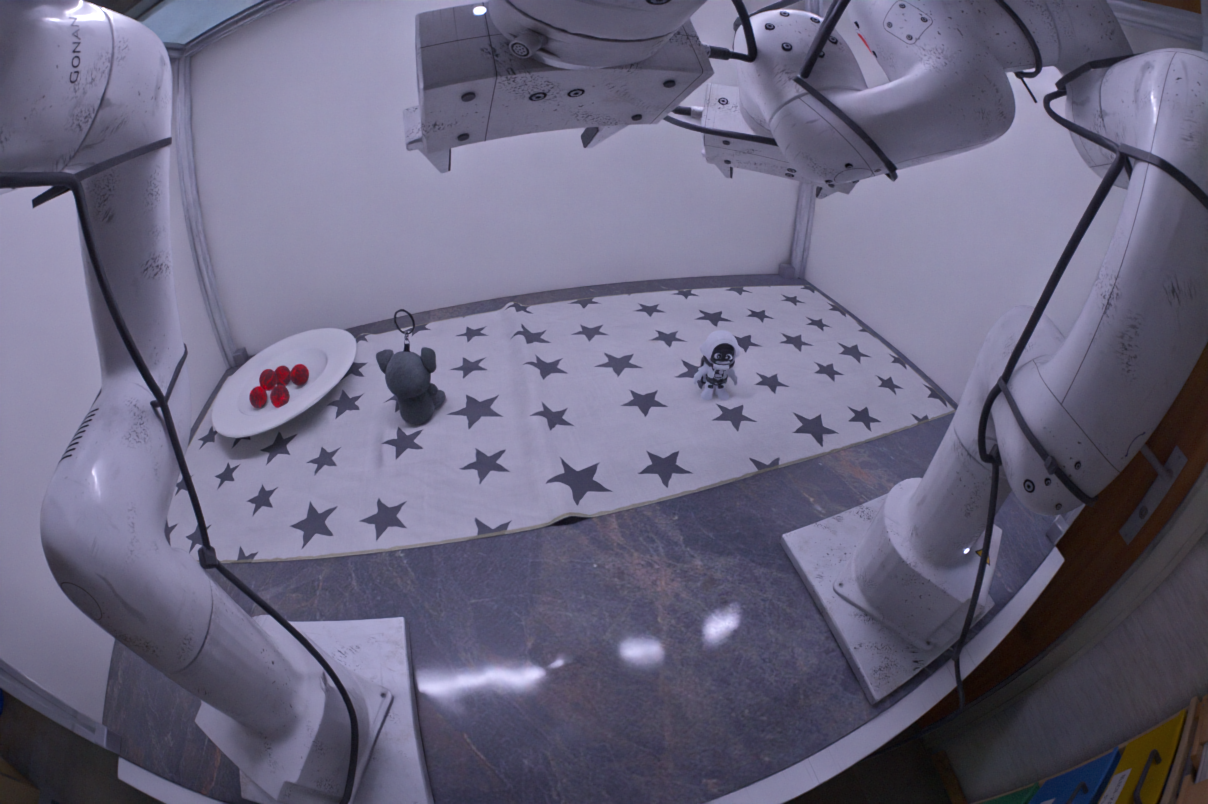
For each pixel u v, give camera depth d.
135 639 0.079
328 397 0.592
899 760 0.753
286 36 0.359
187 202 0.448
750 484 0.474
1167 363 0.052
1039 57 0.071
